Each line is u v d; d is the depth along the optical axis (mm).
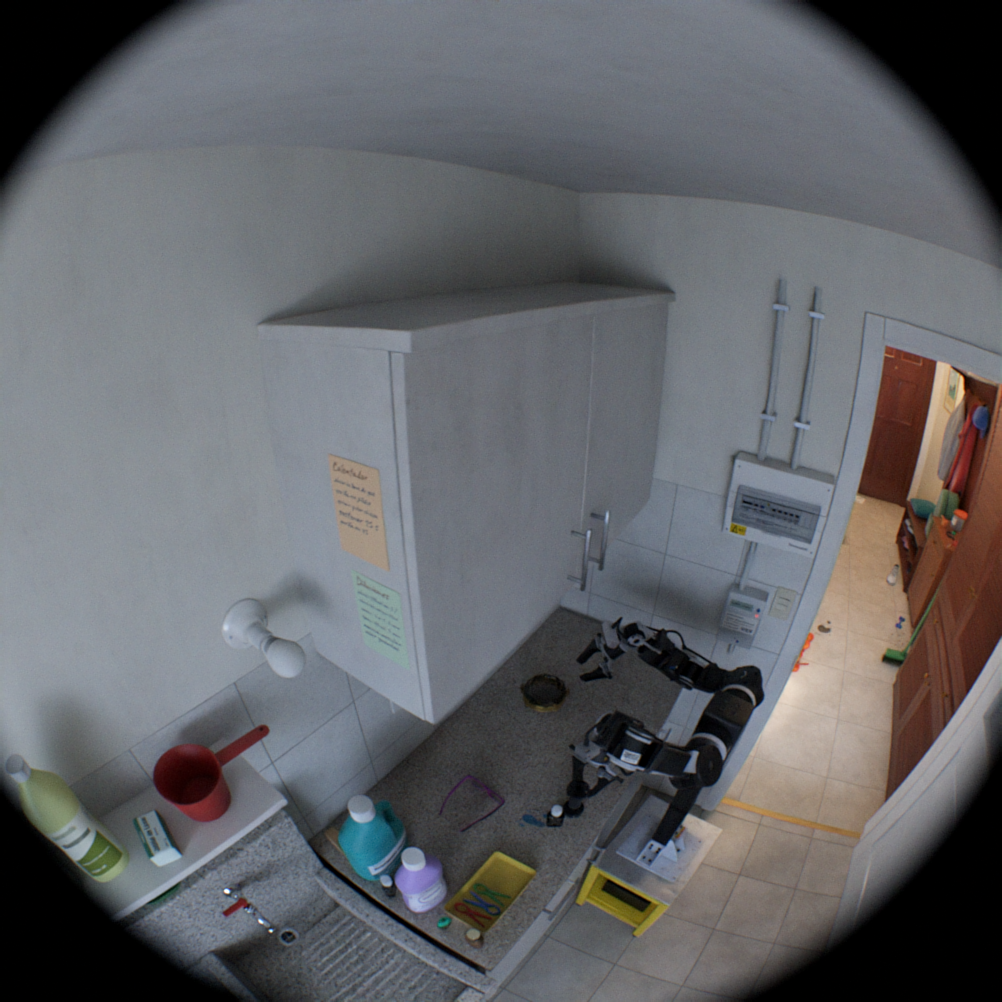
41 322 414
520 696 1549
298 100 421
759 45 240
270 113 447
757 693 1135
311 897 944
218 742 771
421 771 1278
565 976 1213
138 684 627
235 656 792
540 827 1109
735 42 247
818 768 1967
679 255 1283
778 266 1132
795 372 1211
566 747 1356
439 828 1106
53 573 492
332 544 769
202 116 392
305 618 919
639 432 1304
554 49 327
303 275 739
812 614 1375
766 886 1438
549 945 1356
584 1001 1093
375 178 787
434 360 601
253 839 776
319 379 651
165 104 319
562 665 1674
